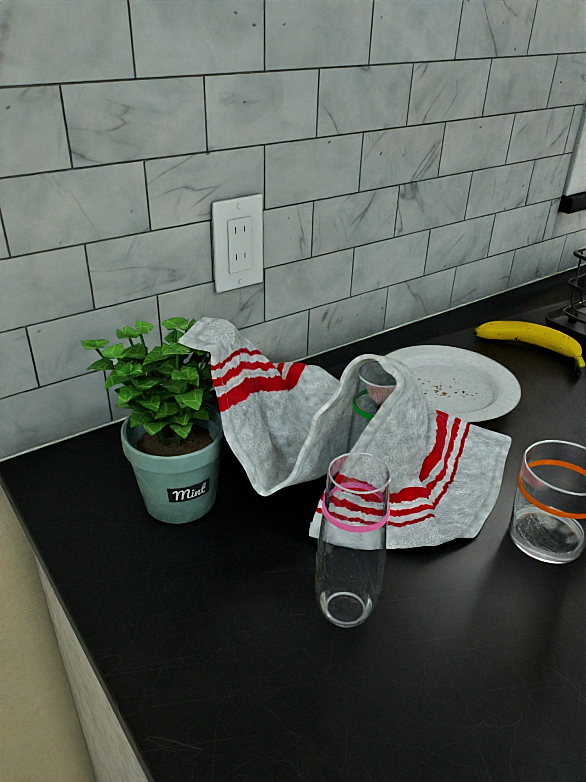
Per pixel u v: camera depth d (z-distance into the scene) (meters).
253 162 0.765
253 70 0.712
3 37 0.564
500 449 0.778
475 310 1.124
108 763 0.862
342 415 0.649
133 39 0.626
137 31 0.625
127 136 0.665
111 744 0.759
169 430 0.679
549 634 0.567
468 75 0.900
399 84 0.837
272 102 0.743
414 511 0.671
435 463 0.737
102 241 0.701
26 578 0.863
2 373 0.704
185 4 0.639
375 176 0.886
